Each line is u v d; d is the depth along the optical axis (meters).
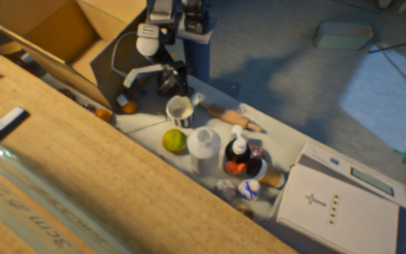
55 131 0.313
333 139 1.677
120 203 0.271
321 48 2.031
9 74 0.354
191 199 0.270
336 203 0.592
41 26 0.796
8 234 0.262
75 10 0.868
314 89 1.859
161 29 0.631
